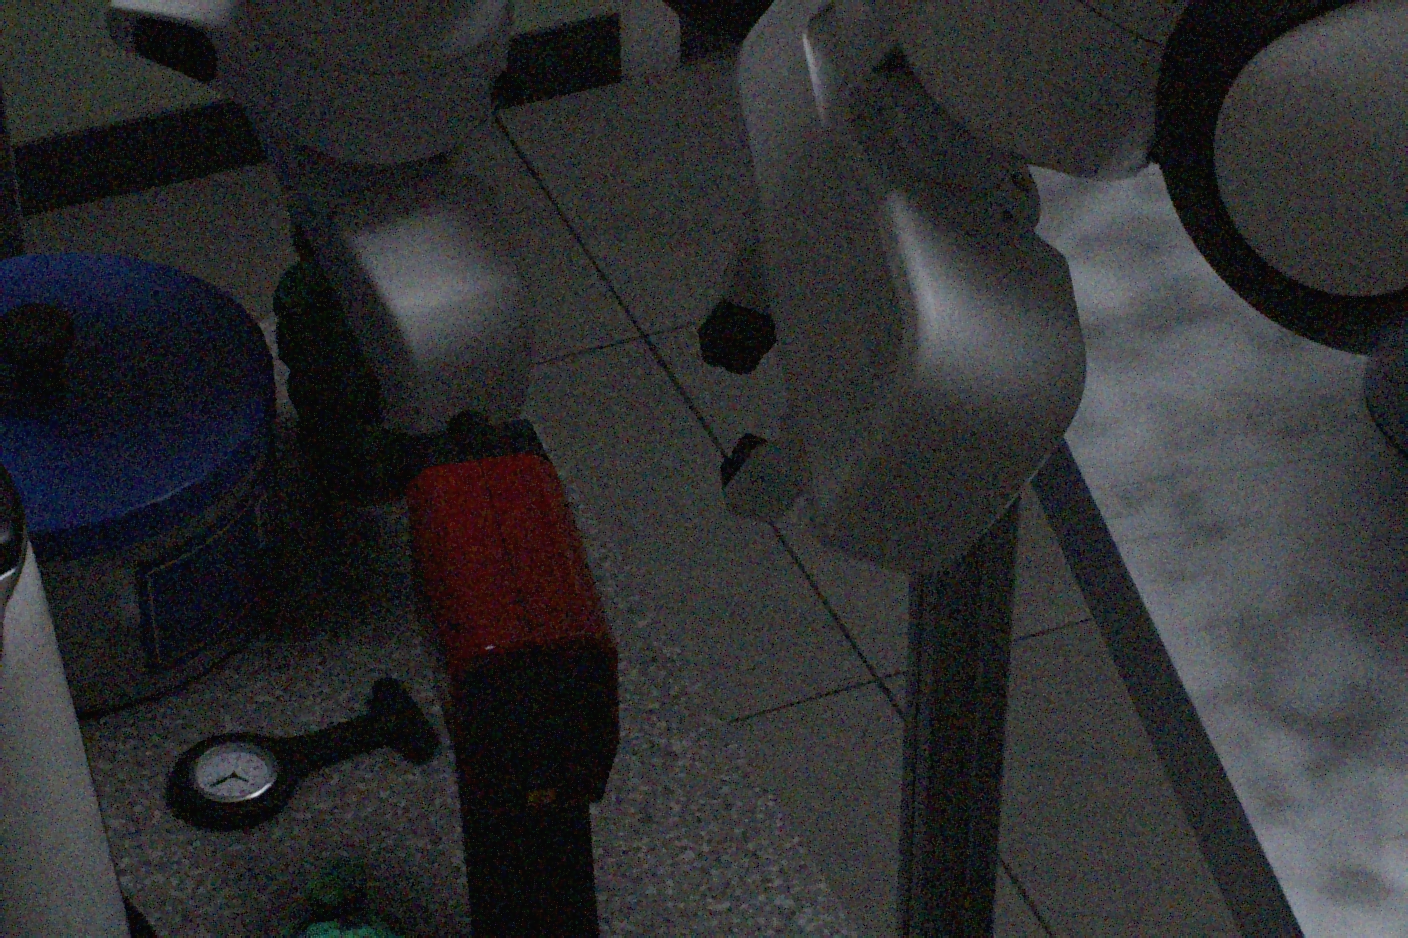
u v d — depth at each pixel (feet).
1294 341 4.863
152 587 4.113
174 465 4.088
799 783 8.451
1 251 4.712
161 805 4.080
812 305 3.242
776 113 3.419
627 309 9.905
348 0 3.820
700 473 9.348
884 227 3.093
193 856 4.017
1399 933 4.013
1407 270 2.629
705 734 4.174
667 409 9.557
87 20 9.964
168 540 4.094
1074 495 4.671
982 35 3.018
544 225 10.210
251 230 10.184
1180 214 2.770
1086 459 4.665
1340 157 2.605
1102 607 4.639
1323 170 2.613
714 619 8.903
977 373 3.022
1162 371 4.811
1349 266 2.638
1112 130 3.053
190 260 10.070
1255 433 4.708
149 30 4.009
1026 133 3.047
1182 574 4.488
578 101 10.703
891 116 3.232
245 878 3.991
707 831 4.051
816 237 3.274
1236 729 4.269
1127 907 8.146
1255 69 2.630
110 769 4.125
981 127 3.052
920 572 3.133
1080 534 4.693
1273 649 4.380
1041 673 8.752
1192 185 2.699
